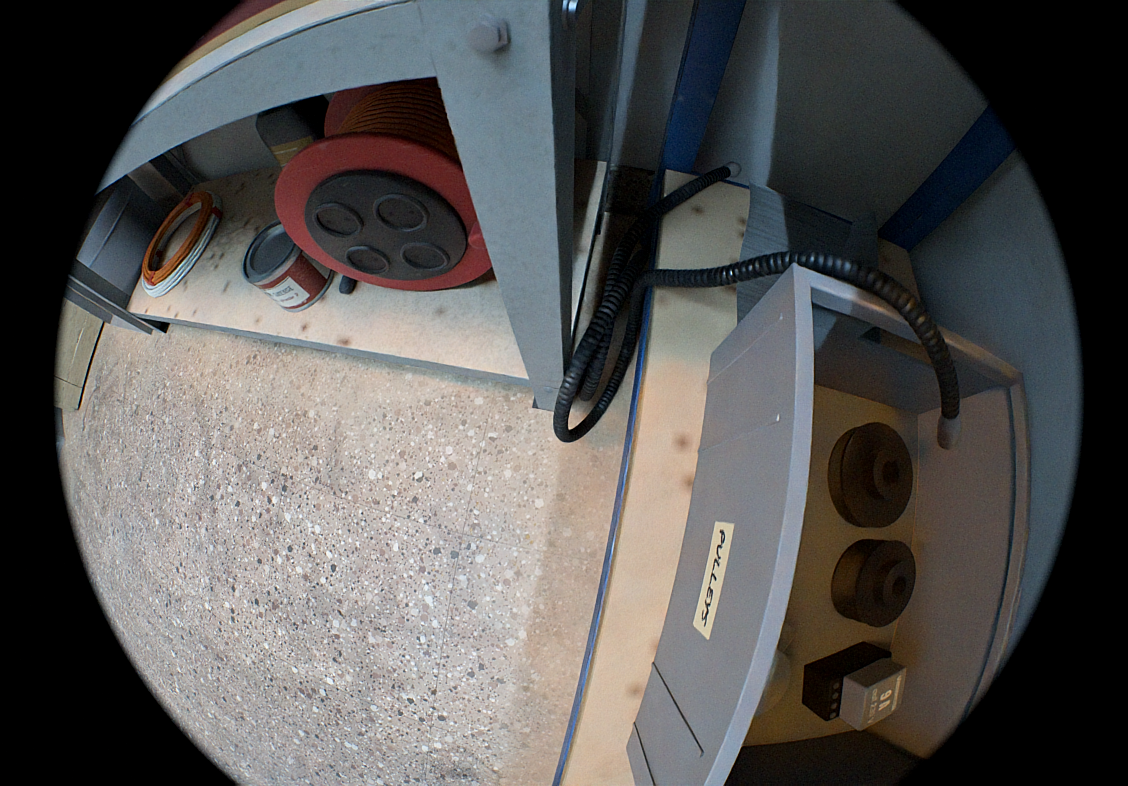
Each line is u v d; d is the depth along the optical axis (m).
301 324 0.405
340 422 0.493
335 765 0.337
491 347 0.395
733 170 0.387
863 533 0.276
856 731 0.210
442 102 0.259
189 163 0.473
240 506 0.454
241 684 0.364
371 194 0.242
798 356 0.168
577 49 0.326
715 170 0.376
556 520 0.461
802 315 0.175
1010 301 0.232
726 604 0.174
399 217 0.271
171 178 0.449
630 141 0.454
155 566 0.407
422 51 0.077
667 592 0.274
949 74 0.170
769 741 0.223
